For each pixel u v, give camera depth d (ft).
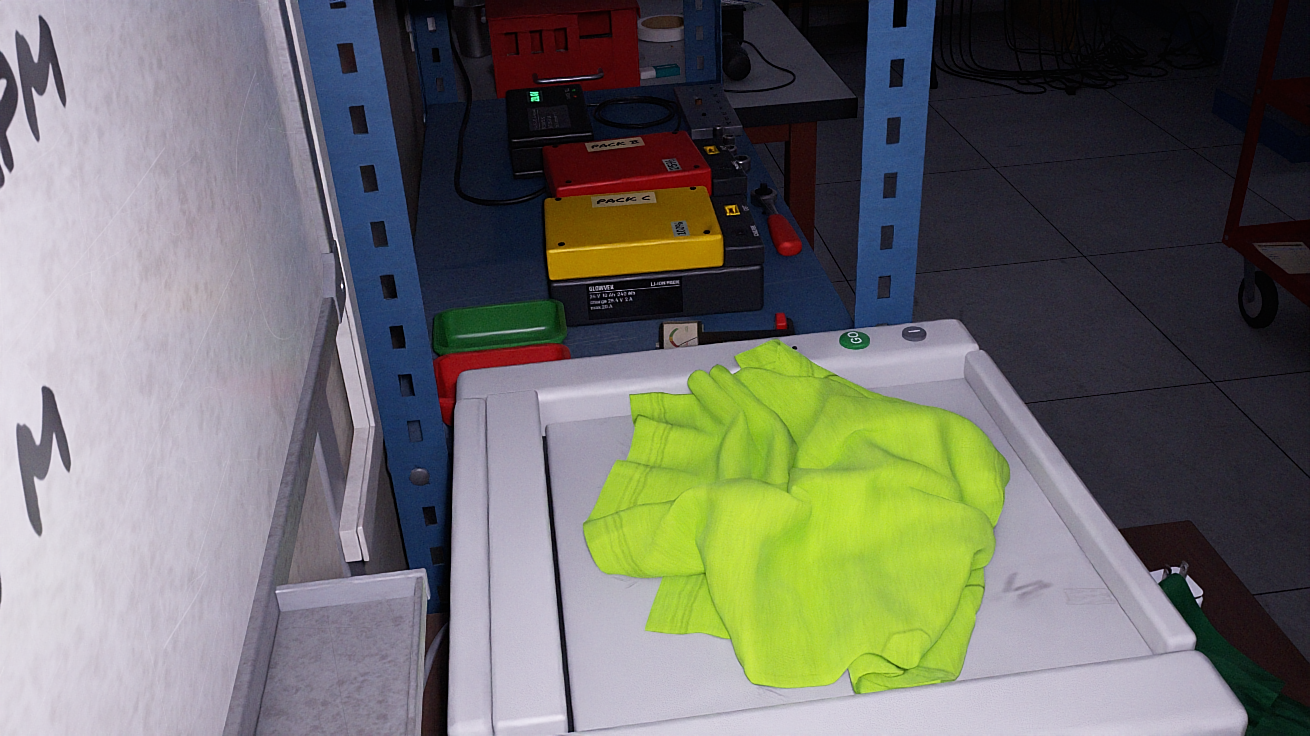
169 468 1.222
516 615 1.863
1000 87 13.343
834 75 5.846
